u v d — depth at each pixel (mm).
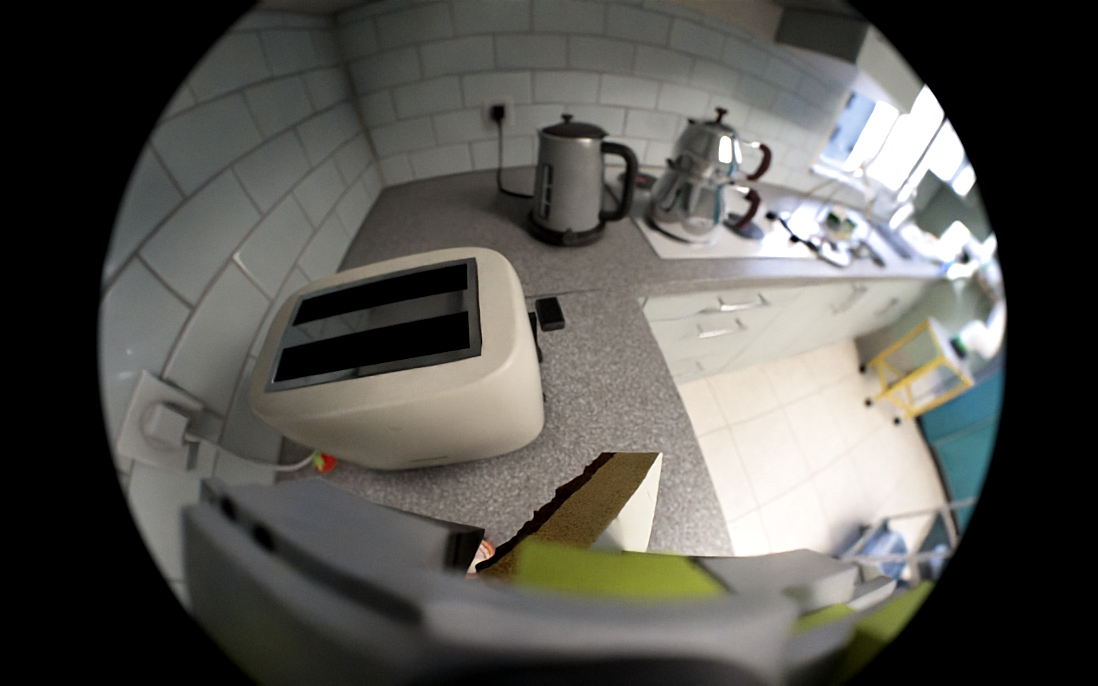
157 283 117
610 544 100
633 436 324
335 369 205
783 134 712
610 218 499
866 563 578
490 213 609
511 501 279
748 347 983
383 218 614
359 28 330
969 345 556
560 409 344
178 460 118
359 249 538
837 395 1297
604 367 380
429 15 361
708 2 362
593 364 382
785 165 834
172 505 99
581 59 524
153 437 91
